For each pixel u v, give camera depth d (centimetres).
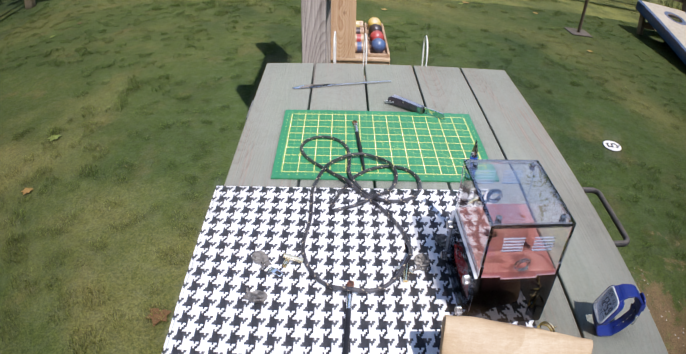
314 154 86.0
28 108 237.7
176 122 220.9
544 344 44.5
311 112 98.9
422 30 334.2
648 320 55.3
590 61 302.9
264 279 62.2
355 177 79.8
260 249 66.7
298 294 60.2
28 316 126.2
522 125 97.0
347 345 53.3
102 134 212.5
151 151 200.3
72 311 129.5
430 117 97.9
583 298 59.2
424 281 62.1
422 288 61.2
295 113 98.5
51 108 236.4
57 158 196.1
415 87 110.4
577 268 63.7
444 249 67.0
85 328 124.9
